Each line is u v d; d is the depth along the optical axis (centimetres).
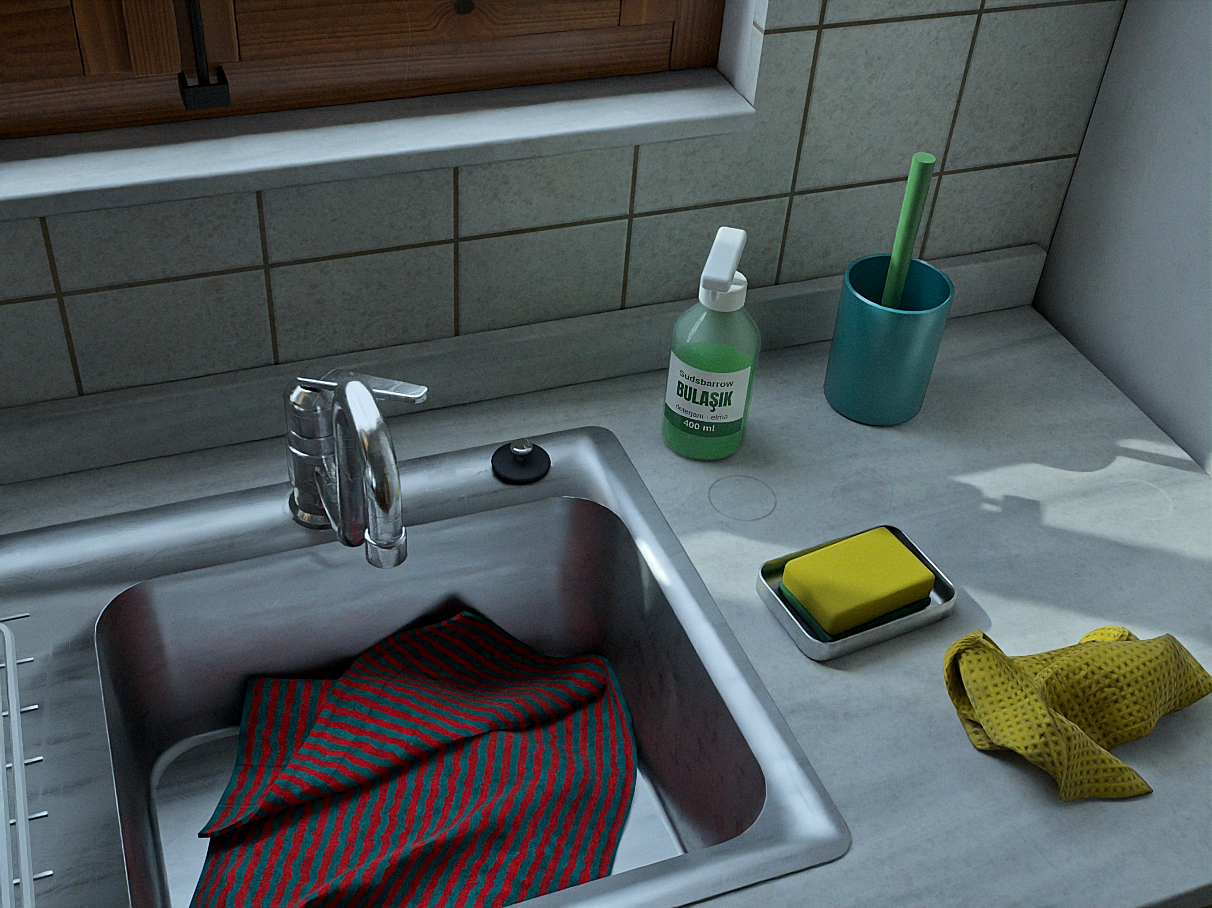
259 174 99.9
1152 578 107.7
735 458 115.6
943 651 100.3
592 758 111.2
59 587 99.4
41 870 81.9
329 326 111.6
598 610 115.8
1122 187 124.7
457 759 107.6
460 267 112.6
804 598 100.3
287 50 102.3
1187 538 111.5
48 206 95.8
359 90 107.5
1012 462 117.6
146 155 99.9
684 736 103.1
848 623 98.6
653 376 123.7
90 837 83.8
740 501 111.5
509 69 110.9
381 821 102.8
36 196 95.1
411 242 109.4
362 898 95.9
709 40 115.8
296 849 100.5
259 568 103.7
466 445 114.7
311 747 105.4
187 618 104.0
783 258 124.3
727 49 115.4
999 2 115.2
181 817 105.8
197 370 109.8
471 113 108.2
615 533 110.1
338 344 113.0
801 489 113.1
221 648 107.0
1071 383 127.0
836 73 113.8
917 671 98.7
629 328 120.1
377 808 103.7
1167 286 121.7
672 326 121.7
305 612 107.9
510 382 119.1
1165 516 113.4
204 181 98.8
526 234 112.8
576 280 117.6
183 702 108.8
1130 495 115.2
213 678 108.5
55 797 85.8
